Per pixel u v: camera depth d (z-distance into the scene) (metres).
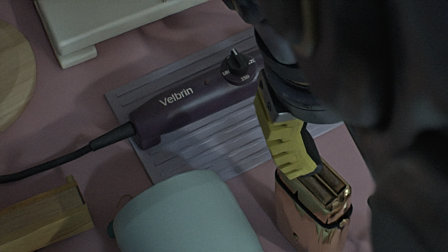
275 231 0.732
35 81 0.791
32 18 0.835
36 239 0.701
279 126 0.462
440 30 0.064
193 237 0.632
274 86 0.433
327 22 0.080
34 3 0.837
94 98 0.792
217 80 0.748
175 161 0.759
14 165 0.756
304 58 0.099
